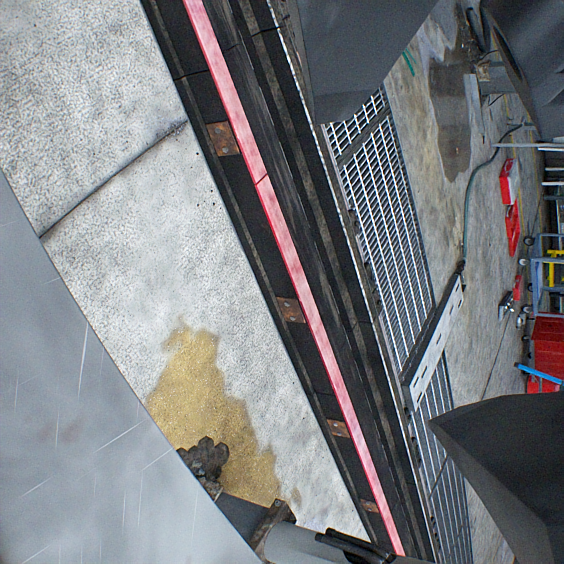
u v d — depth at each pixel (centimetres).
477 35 382.0
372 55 12.2
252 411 182.9
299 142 190.0
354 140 229.5
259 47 168.6
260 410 186.6
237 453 177.5
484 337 429.5
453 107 339.1
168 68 142.0
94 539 22.7
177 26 133.3
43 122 112.4
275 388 193.1
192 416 159.2
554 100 5.5
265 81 173.9
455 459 10.5
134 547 24.8
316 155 190.0
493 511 8.2
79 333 22.1
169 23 133.7
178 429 154.6
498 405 11.2
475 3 394.3
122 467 24.2
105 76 125.1
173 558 27.1
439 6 318.9
